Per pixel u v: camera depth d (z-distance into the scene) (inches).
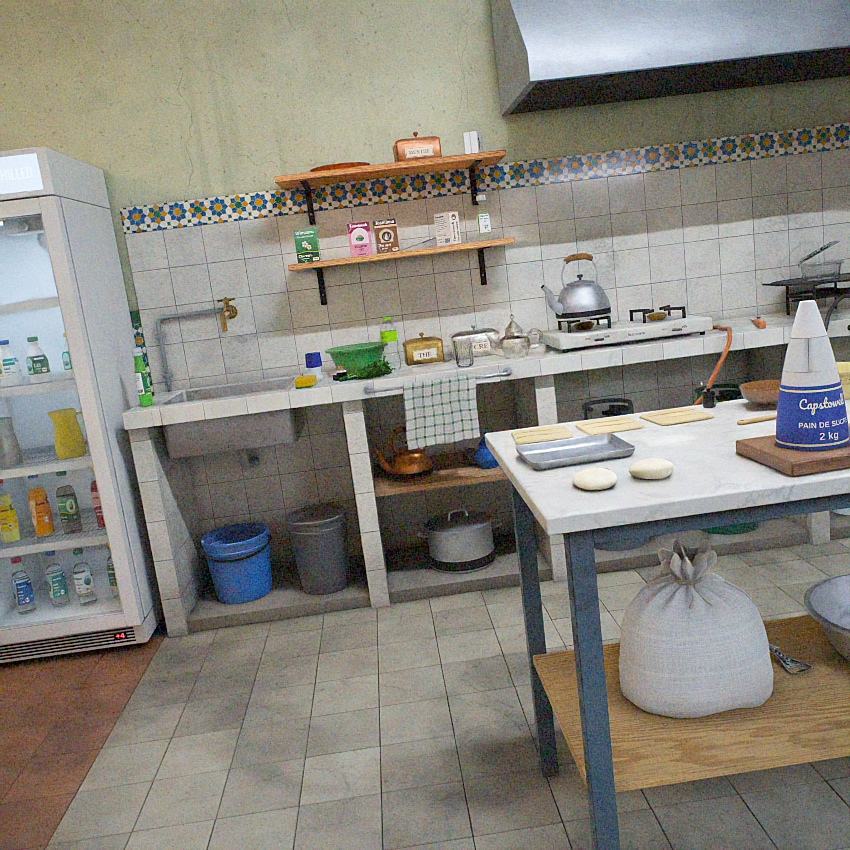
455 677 97.12
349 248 128.85
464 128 127.16
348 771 81.24
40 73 121.28
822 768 73.00
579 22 106.56
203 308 128.87
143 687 104.35
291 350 131.08
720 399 126.39
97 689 105.35
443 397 111.26
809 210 133.14
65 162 107.80
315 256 120.33
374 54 124.23
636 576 120.00
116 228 126.06
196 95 123.42
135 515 117.14
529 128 127.88
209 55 122.54
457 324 132.29
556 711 64.45
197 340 129.70
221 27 121.96
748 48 105.32
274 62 123.39
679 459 56.64
